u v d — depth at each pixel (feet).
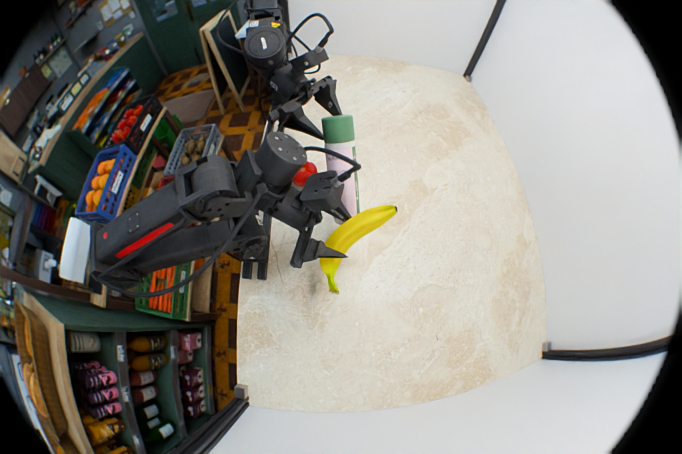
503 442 0.508
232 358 3.804
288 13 2.125
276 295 1.657
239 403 1.182
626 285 0.533
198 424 2.498
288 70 1.037
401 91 2.560
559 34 0.744
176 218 0.783
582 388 0.476
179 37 5.727
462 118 2.450
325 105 1.299
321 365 1.477
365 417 1.227
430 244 1.828
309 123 1.156
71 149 3.297
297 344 1.530
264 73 1.052
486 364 1.434
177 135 3.922
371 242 1.824
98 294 1.956
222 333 3.979
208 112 6.175
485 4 1.483
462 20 1.912
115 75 4.220
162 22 4.632
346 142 1.203
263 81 6.725
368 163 2.098
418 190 2.011
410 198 1.978
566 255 1.392
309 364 1.477
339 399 1.377
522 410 0.715
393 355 1.507
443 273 1.740
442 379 1.416
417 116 2.386
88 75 2.975
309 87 1.100
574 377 0.673
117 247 0.692
